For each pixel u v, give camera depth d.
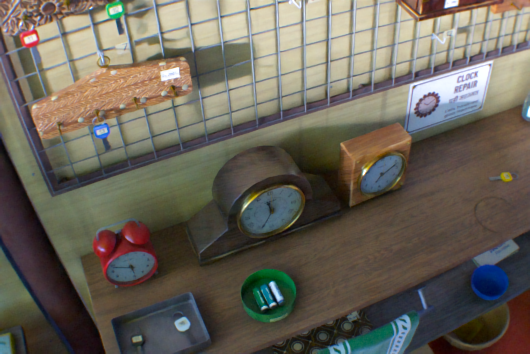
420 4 0.949
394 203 1.223
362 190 1.189
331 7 0.969
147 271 1.094
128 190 1.099
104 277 1.127
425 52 1.163
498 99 1.376
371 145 1.135
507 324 1.783
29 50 0.821
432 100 1.272
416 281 1.093
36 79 0.860
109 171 1.028
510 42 1.248
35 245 1.069
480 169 1.278
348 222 1.195
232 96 1.047
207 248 1.104
